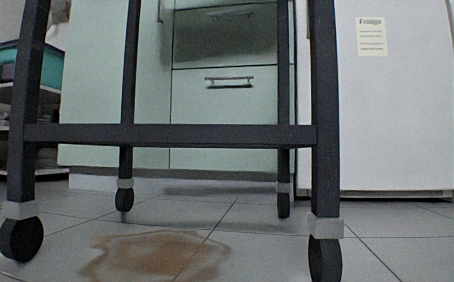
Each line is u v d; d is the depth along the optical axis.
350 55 0.818
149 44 0.946
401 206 0.766
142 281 0.312
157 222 0.591
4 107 1.604
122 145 0.647
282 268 0.360
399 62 0.788
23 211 0.327
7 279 0.272
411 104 0.774
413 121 0.770
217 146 0.665
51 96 1.343
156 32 0.944
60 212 0.635
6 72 1.287
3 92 1.214
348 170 0.798
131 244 0.442
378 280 0.311
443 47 0.763
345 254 0.406
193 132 0.318
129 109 0.686
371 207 0.767
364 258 0.385
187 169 0.891
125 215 0.645
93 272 0.325
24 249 0.329
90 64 0.987
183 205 0.786
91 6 1.008
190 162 0.889
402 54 0.788
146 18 0.955
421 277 0.306
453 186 0.734
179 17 0.931
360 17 0.818
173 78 0.920
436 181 0.746
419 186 0.755
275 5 0.870
